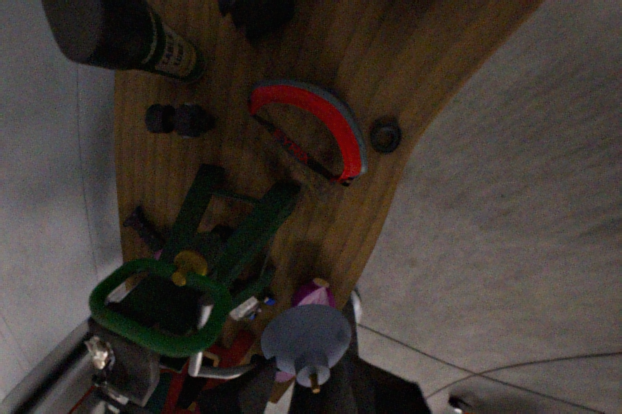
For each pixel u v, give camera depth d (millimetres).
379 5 160
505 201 521
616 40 415
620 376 661
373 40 167
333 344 173
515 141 474
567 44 421
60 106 369
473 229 570
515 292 614
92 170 537
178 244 244
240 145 303
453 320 739
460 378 849
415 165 558
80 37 125
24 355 531
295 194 291
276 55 202
